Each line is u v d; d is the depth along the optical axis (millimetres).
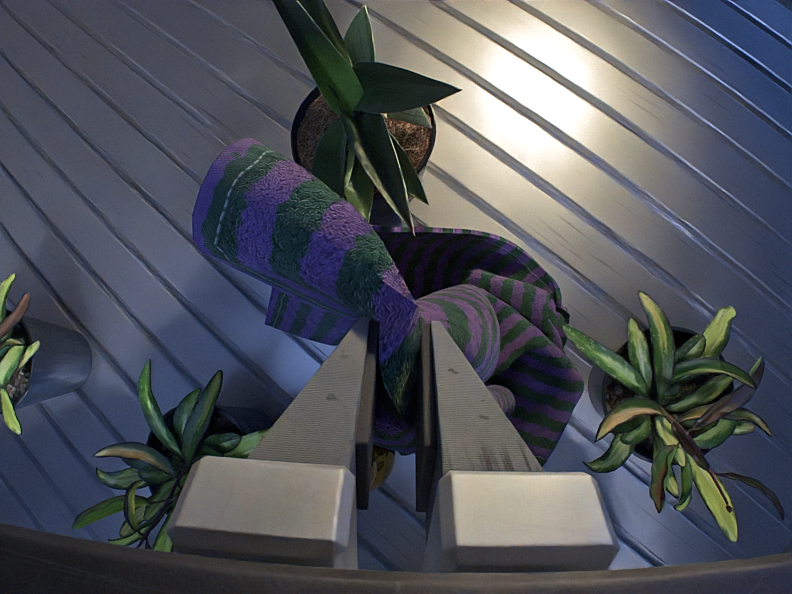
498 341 224
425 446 66
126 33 517
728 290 394
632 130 435
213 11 504
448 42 461
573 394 374
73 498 439
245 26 494
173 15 511
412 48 465
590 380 381
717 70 423
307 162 360
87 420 449
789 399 373
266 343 437
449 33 462
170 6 514
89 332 476
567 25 449
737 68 421
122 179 486
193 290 454
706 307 399
